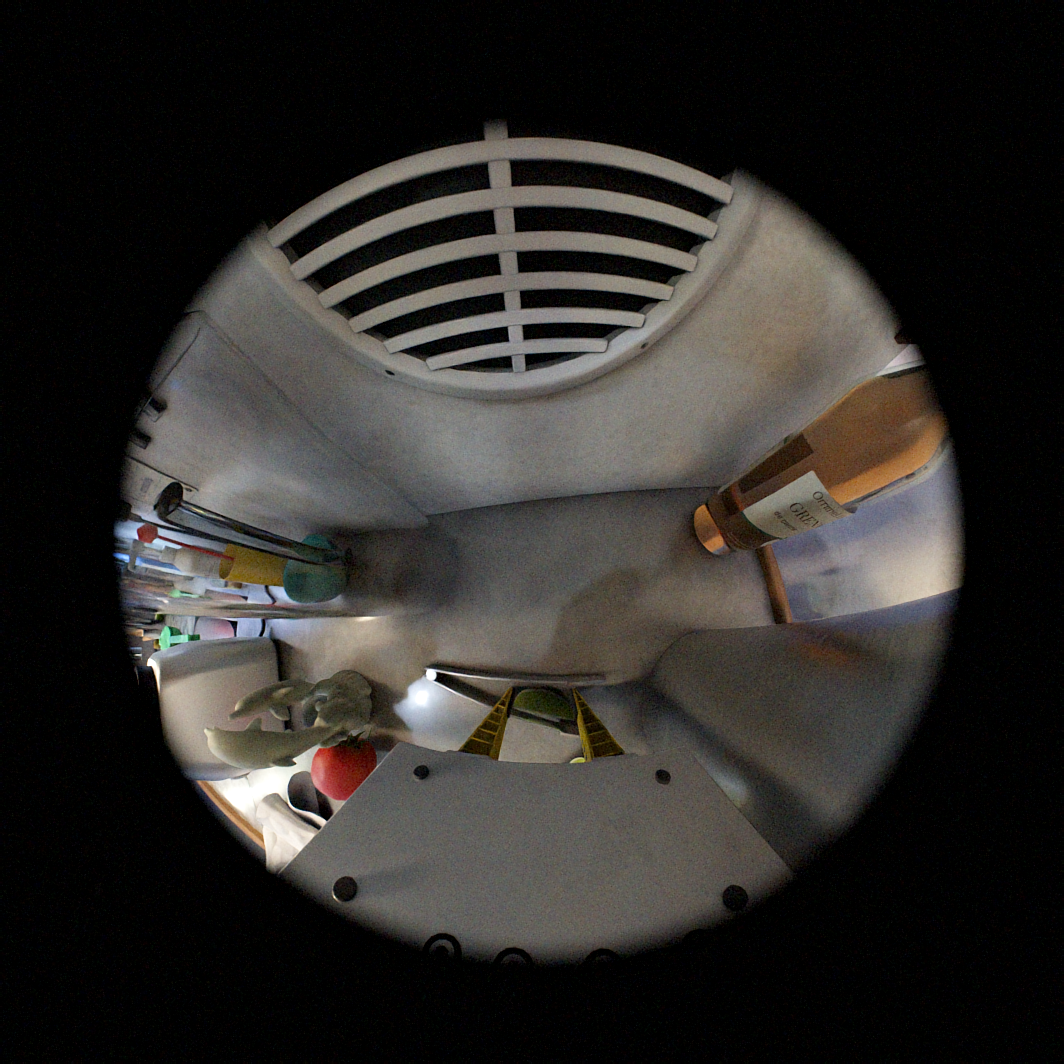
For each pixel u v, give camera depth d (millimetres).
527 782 50
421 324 52
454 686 154
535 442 132
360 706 131
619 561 193
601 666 163
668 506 211
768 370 69
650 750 133
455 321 50
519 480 173
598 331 64
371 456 113
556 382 80
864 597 111
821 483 68
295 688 104
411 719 146
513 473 163
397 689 155
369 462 117
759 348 59
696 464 169
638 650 166
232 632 239
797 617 211
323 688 121
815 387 68
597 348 65
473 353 63
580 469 168
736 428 119
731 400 95
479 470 152
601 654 166
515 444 131
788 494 90
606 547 198
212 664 73
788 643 62
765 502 109
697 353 70
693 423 118
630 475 183
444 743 140
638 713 147
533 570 192
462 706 152
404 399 83
